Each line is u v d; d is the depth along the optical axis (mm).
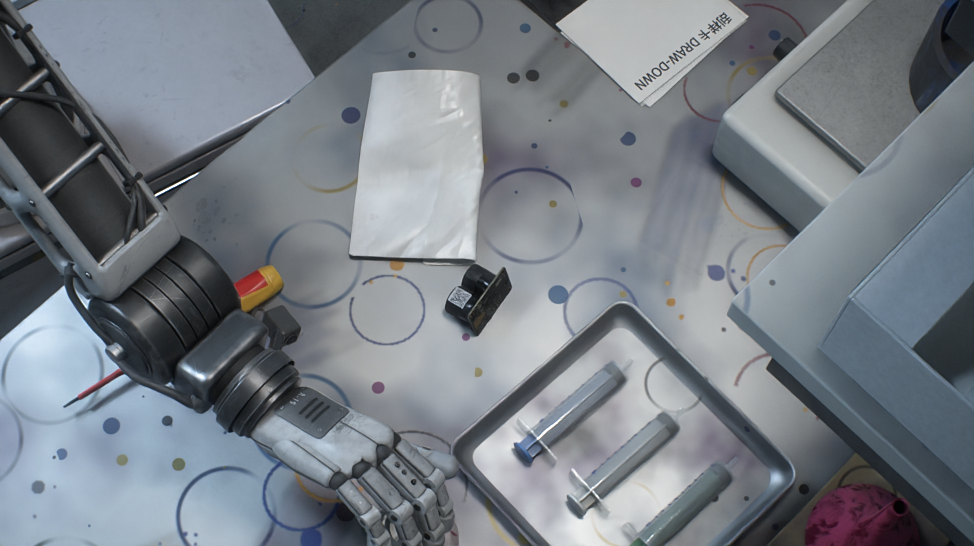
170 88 1567
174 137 1545
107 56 1583
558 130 1253
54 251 988
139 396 1169
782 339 694
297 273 1207
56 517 1132
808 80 1157
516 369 1174
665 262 1207
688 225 1219
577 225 1220
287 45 1585
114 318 970
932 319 628
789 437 1151
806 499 1132
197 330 991
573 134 1251
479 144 1234
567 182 1235
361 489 1139
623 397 1161
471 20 1294
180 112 1556
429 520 976
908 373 637
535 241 1215
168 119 1553
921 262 638
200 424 1160
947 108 739
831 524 1092
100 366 1178
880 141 1136
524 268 1206
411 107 1236
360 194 1227
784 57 1220
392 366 1176
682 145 1247
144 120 1553
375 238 1205
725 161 1211
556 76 1272
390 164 1236
